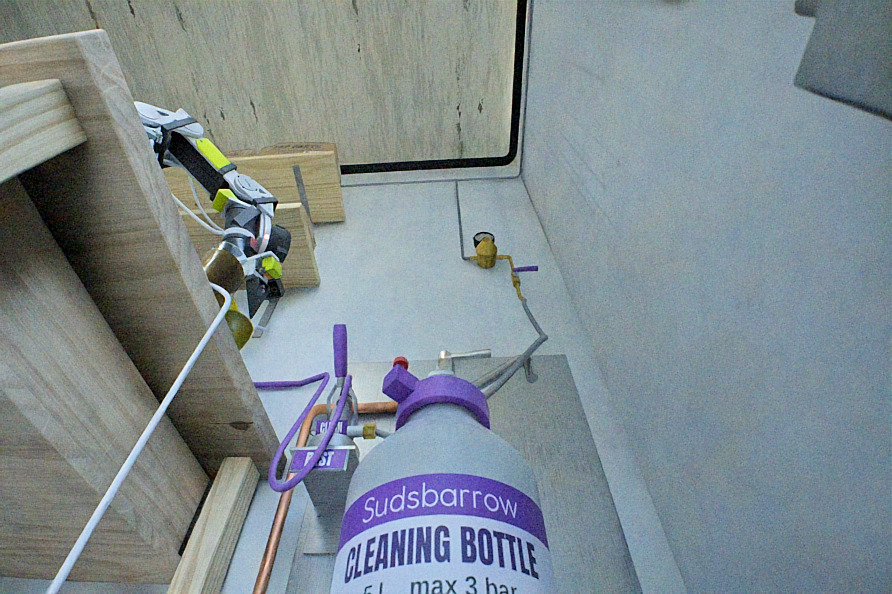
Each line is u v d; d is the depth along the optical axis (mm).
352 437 562
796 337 319
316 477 529
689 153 458
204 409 520
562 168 971
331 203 1210
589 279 811
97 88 300
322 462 478
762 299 355
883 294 247
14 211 306
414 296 969
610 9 654
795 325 319
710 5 405
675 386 505
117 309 424
